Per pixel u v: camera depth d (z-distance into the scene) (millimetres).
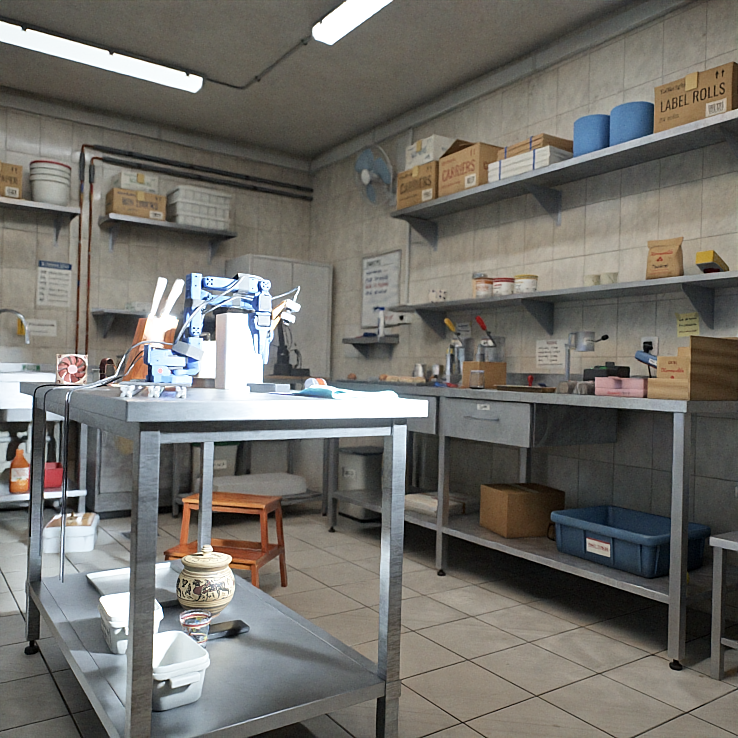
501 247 3889
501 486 3236
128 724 1275
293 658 1711
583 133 3136
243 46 3781
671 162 3041
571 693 2084
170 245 5052
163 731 1350
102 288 4783
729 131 2629
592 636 2551
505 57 3823
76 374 2162
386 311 4771
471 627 2607
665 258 2842
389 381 3593
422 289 4467
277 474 4657
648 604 2935
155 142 4980
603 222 3328
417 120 4488
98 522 3797
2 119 4419
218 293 4949
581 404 2560
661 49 3096
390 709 1606
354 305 5130
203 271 5199
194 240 5155
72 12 3468
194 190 4844
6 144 4434
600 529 2628
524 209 3753
